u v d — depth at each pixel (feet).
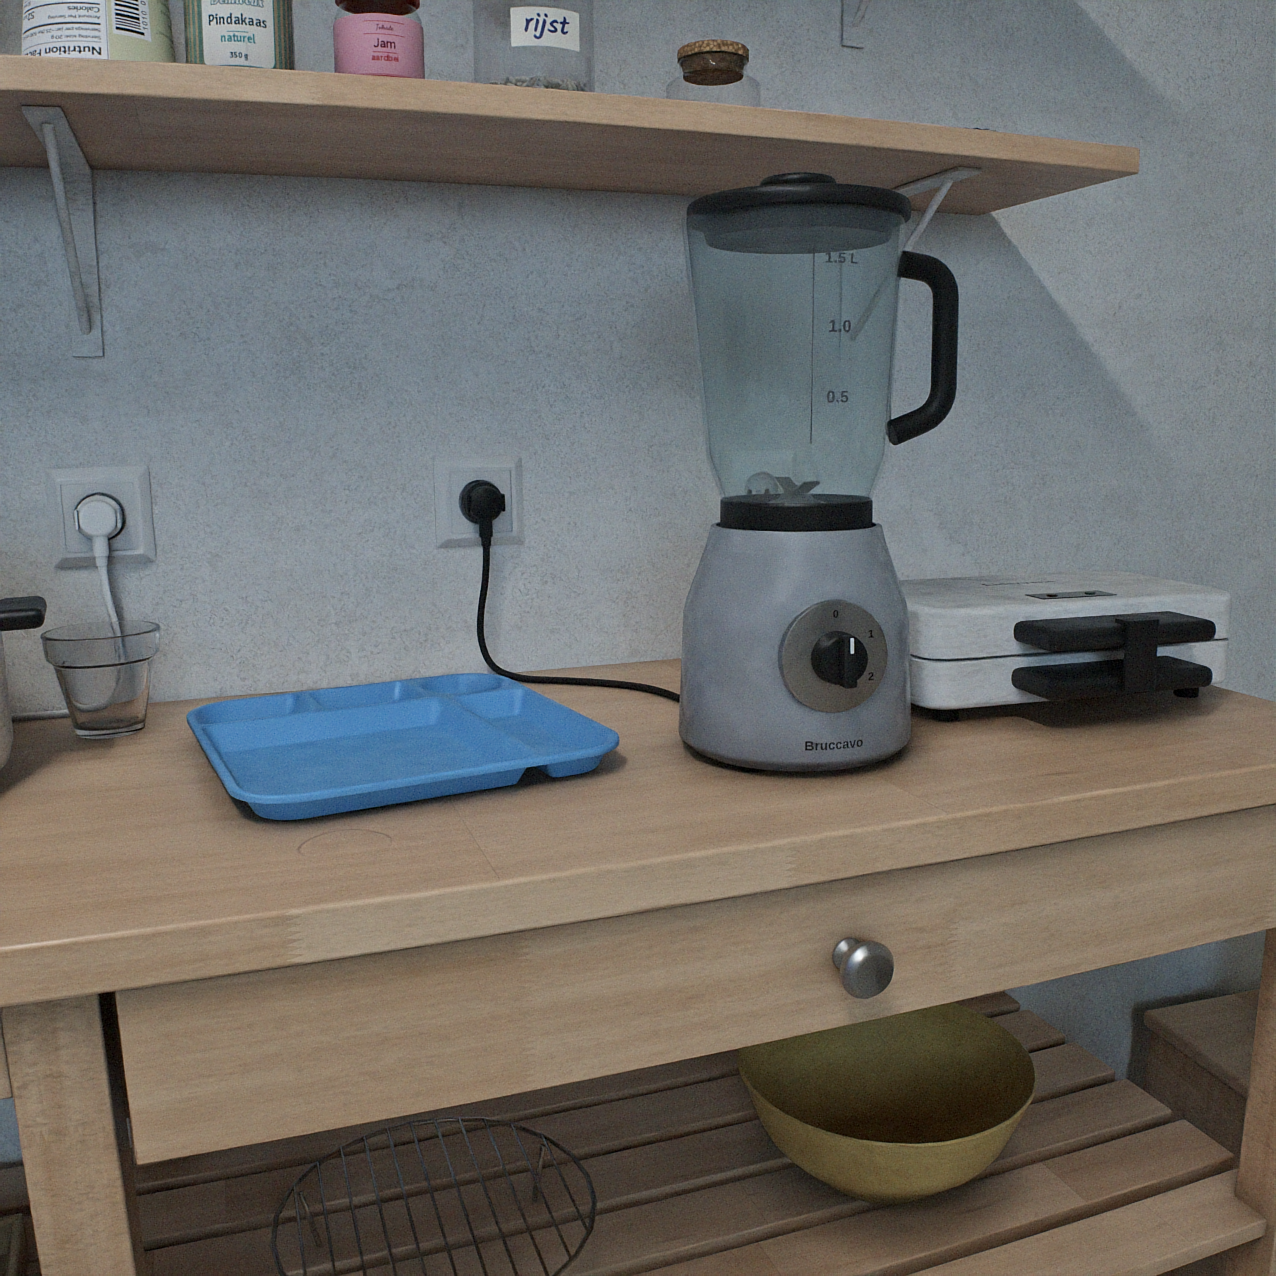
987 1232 2.946
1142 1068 4.840
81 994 1.743
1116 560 4.349
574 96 2.633
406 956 1.954
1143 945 2.537
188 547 3.225
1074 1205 3.039
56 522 3.070
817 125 2.846
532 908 1.976
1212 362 4.362
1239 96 4.215
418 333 3.347
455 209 3.325
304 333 3.240
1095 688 2.784
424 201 3.292
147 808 2.328
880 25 3.681
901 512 3.992
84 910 1.829
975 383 4.013
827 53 3.635
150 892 1.902
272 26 2.619
